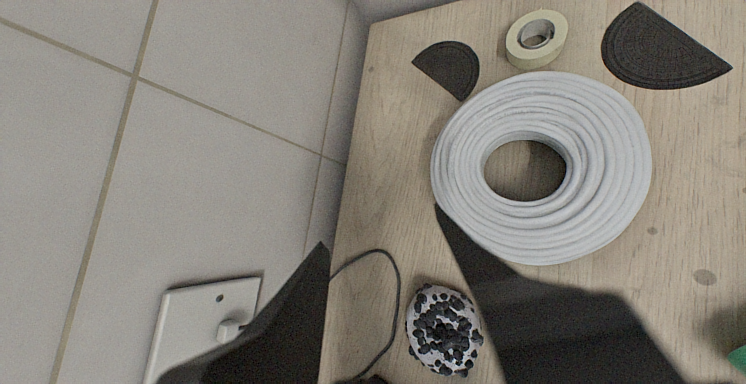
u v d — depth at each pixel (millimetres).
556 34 258
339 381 77
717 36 217
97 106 163
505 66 295
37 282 148
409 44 362
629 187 187
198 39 210
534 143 268
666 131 222
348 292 341
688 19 228
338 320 341
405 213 322
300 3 299
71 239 158
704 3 225
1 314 138
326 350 342
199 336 221
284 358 107
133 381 190
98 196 167
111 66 167
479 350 260
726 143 205
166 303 198
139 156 183
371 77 384
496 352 56
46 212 149
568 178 209
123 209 178
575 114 209
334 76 362
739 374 183
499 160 281
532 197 261
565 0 277
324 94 347
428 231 305
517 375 51
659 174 220
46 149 147
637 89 236
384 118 360
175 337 204
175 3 194
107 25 164
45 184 148
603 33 256
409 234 315
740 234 193
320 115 344
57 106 149
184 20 200
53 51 146
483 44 311
